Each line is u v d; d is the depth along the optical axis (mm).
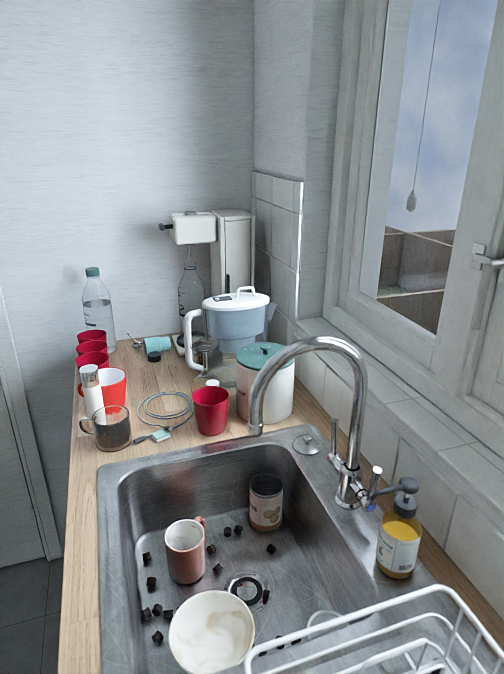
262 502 972
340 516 832
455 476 724
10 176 1257
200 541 872
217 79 1328
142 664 716
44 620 1569
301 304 1250
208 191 1445
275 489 1040
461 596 690
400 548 683
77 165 1299
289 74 1121
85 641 627
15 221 1304
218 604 814
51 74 1197
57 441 1616
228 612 808
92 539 785
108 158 1317
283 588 885
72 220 1351
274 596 870
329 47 1014
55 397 1549
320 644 622
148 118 1310
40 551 1777
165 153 1361
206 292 1576
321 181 1130
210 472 1007
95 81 1234
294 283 1236
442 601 680
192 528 926
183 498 1007
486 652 612
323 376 1132
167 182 1395
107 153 1312
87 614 662
